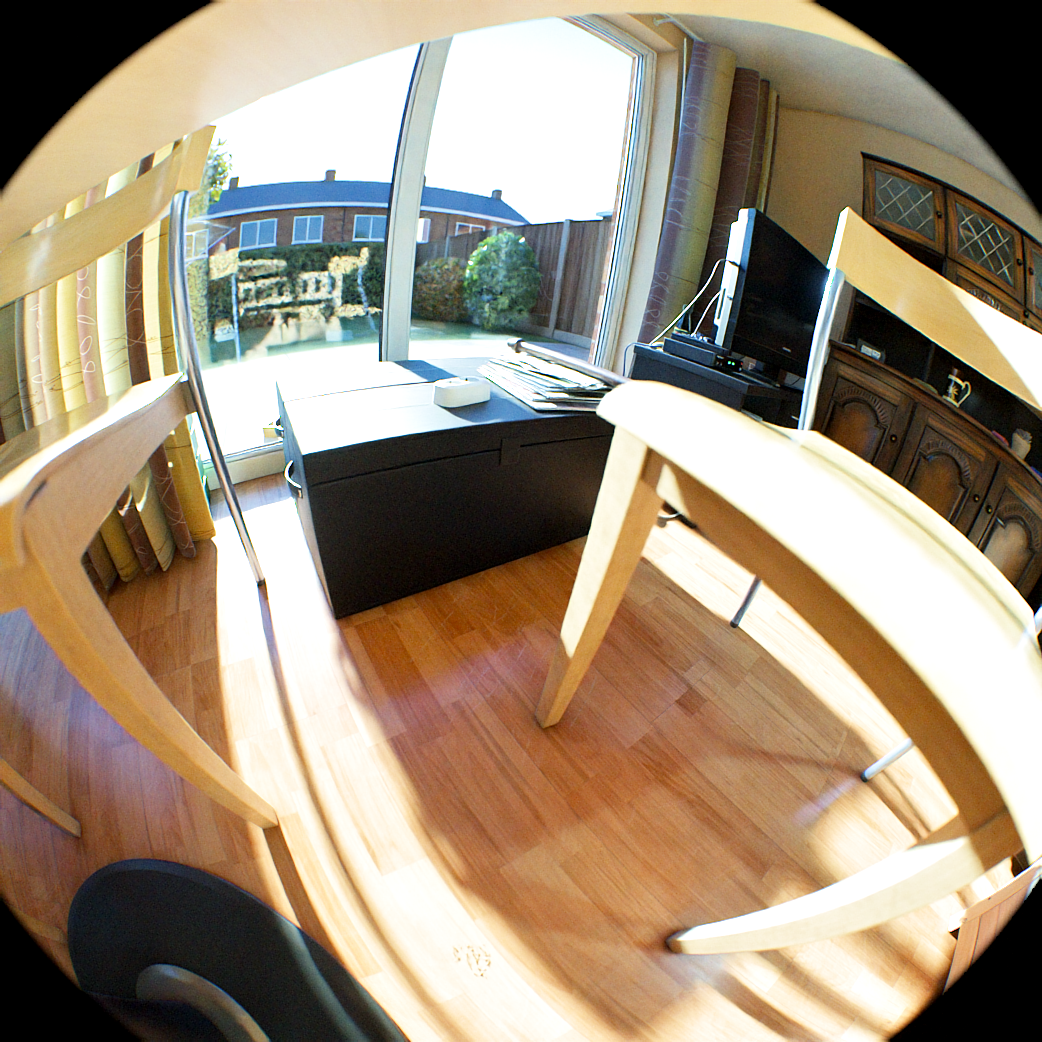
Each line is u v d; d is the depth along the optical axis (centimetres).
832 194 89.8
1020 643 6.9
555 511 84.2
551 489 79.4
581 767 48.7
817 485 15.9
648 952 26.1
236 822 32.9
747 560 20.8
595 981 23.3
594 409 74.9
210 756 25.7
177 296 25.9
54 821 13.4
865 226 23.1
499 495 72.0
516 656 64.3
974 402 74.9
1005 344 12.9
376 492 56.6
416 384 79.8
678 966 23.7
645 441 24.3
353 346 322.4
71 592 12.1
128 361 45.2
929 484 86.3
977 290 40.6
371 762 45.5
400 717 52.1
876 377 95.4
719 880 33.5
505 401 74.0
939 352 77.7
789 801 42.2
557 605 75.5
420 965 24.0
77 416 23.9
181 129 8.6
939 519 26.6
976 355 18.2
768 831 38.6
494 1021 18.4
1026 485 44.8
